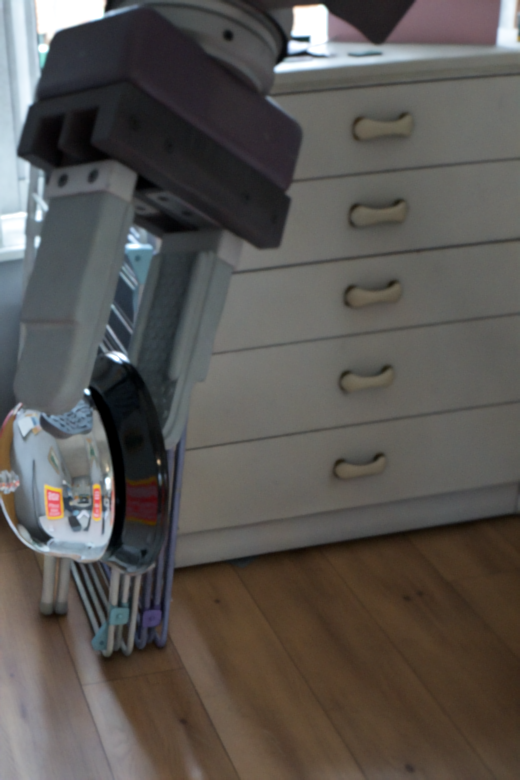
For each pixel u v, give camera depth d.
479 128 1.807
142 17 0.345
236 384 2.006
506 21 2.342
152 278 0.416
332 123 1.772
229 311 1.927
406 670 1.901
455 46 1.816
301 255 1.889
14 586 2.254
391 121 1.782
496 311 1.999
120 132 0.348
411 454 2.140
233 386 2.007
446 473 2.176
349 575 2.166
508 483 2.235
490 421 2.126
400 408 2.081
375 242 1.895
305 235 1.871
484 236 1.915
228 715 1.852
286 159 0.399
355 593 2.112
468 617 2.011
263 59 0.372
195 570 2.236
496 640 1.945
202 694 1.905
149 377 0.412
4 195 2.456
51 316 0.373
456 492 2.228
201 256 0.399
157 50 0.349
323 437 2.092
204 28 0.360
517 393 2.100
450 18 1.829
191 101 0.363
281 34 0.380
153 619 1.955
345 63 1.725
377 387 2.050
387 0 0.311
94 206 0.365
